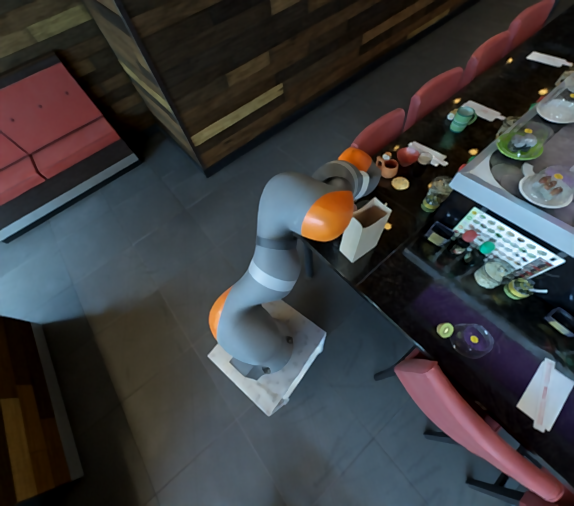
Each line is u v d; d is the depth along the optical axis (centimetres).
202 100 203.6
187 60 178.9
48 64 209.3
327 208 51.7
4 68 200.5
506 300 99.8
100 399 170.2
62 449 149.3
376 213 102.5
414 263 111.7
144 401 166.1
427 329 98.5
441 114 154.3
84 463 153.9
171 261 215.4
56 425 156.0
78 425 164.3
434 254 112.5
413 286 107.0
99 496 145.3
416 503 127.8
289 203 53.7
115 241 233.6
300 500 133.8
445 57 304.6
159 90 187.3
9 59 199.1
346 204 54.6
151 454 151.8
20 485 121.3
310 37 227.8
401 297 105.5
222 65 195.8
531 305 97.8
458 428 82.3
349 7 232.9
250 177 250.6
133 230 237.1
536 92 152.9
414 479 132.1
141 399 166.9
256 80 222.4
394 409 147.3
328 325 174.3
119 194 262.8
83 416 166.5
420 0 284.7
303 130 274.1
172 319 190.7
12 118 213.6
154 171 273.2
